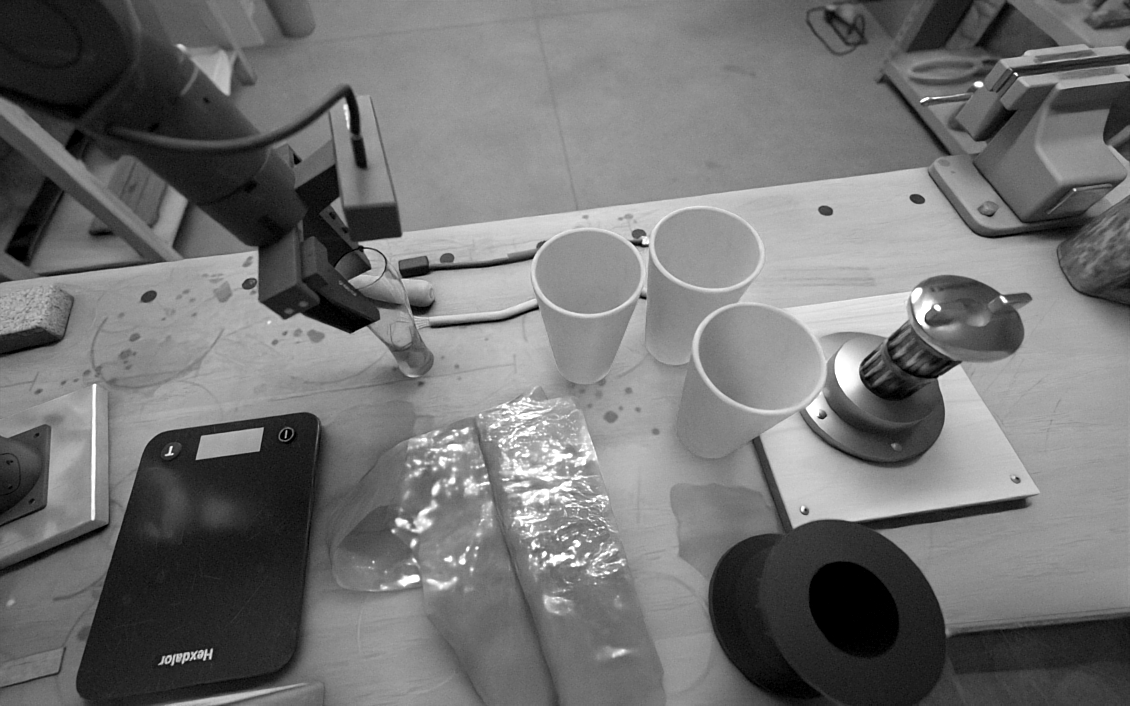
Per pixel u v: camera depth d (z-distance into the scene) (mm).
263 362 510
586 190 1898
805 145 1981
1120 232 473
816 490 408
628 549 408
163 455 442
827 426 423
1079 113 512
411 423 470
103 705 367
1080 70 502
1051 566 390
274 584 387
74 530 416
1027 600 379
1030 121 523
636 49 2365
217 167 253
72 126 1958
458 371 497
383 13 2619
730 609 357
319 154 297
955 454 419
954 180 585
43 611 400
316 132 2136
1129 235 466
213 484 429
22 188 1726
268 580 389
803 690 336
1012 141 545
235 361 512
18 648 387
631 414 467
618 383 484
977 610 377
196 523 413
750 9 2507
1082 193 509
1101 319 500
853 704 259
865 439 416
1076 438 440
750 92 2166
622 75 2263
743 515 418
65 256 1606
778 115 2081
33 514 421
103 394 489
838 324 487
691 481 433
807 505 402
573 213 600
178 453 443
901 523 410
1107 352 481
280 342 522
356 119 262
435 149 2051
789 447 427
